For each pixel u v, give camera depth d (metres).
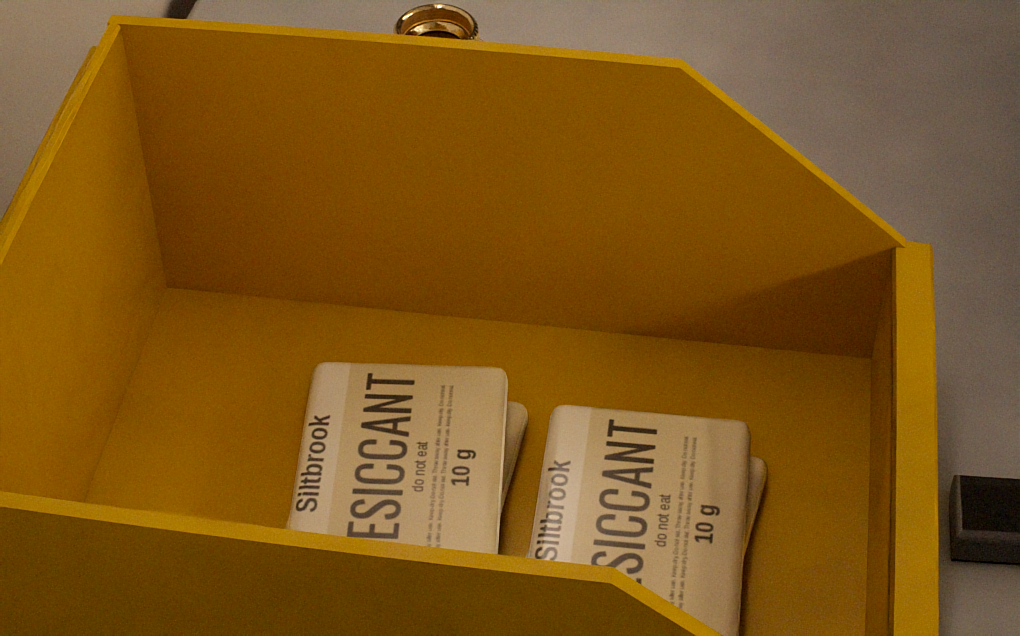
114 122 0.375
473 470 0.367
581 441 0.372
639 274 0.400
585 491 0.363
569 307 0.410
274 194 0.399
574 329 0.415
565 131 0.375
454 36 0.475
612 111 0.370
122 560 0.285
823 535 0.372
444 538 0.355
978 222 0.447
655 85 0.363
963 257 0.438
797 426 0.394
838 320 0.401
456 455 0.370
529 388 0.402
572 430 0.375
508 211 0.393
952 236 0.443
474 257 0.404
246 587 0.285
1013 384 0.408
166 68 0.378
